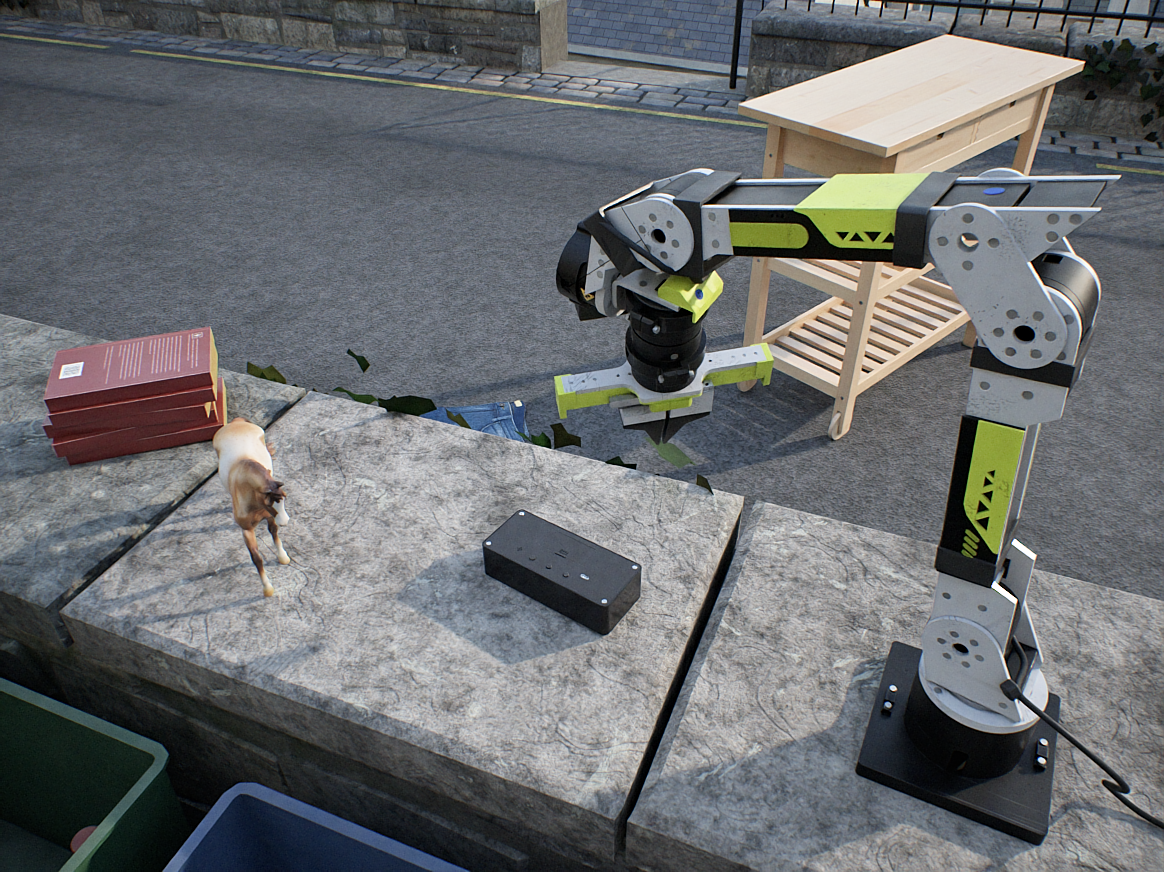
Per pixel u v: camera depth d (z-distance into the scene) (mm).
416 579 923
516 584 903
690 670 841
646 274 703
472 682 823
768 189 633
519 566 884
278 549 940
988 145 2488
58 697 1097
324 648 855
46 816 1101
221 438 908
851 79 2467
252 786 841
